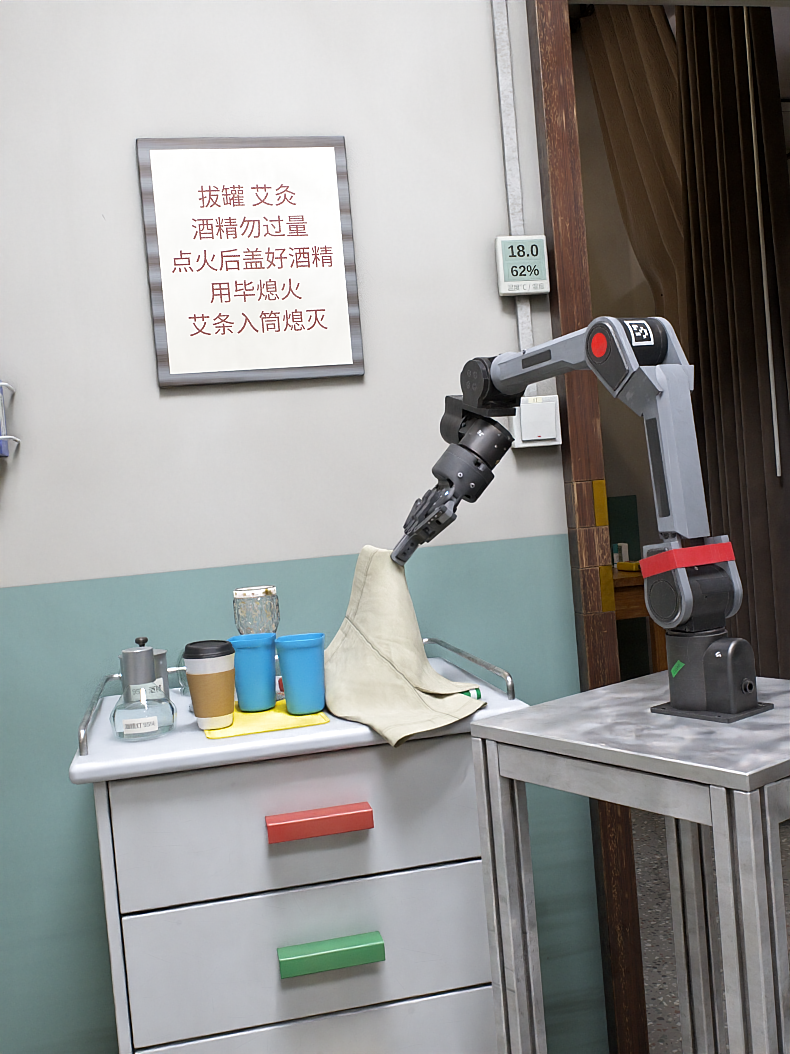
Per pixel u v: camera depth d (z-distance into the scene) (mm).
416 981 1323
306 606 1765
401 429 1796
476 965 1339
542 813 1860
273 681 1431
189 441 1722
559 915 1870
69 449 1683
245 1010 1278
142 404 1705
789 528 3322
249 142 1719
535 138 1837
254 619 1481
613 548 4263
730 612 1111
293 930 1289
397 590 1390
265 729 1308
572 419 1812
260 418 1746
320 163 1743
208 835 1265
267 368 1731
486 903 1156
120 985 1247
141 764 1228
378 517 1790
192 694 1332
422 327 1800
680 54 3579
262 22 1735
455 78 1805
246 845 1275
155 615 1714
